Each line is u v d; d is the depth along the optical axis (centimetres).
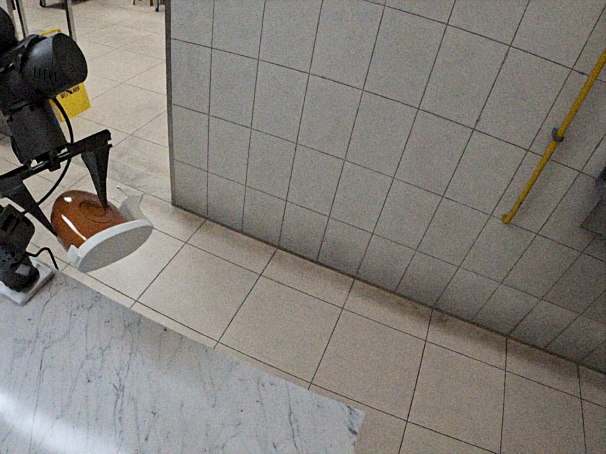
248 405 58.1
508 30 104.6
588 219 126.0
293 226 187.5
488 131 125.8
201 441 53.0
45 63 38.2
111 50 356.9
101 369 58.2
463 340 173.0
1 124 233.6
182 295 171.2
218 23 139.0
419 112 131.9
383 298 185.5
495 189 137.1
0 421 49.3
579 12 93.8
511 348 172.4
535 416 147.9
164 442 52.0
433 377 157.6
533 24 100.7
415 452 133.6
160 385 58.2
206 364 62.1
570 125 112.9
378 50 124.3
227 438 53.9
